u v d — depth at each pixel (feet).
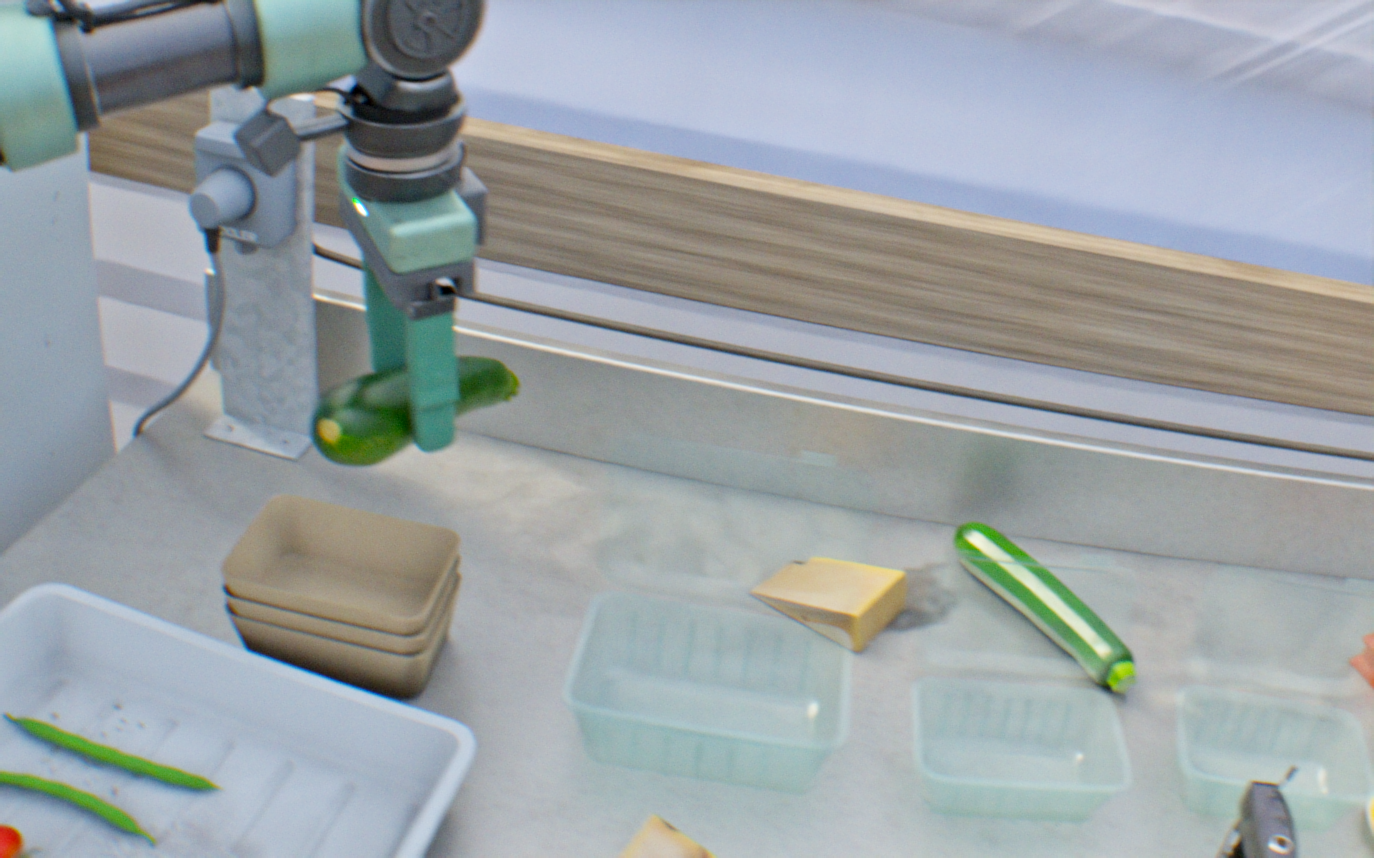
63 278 2.828
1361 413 3.385
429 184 1.891
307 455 2.870
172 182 3.080
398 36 1.724
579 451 3.195
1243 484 3.265
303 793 1.898
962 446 3.202
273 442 2.858
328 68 1.669
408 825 1.908
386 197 1.859
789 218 3.150
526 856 1.930
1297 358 3.318
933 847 2.182
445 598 2.285
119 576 2.254
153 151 3.047
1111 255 3.201
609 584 2.730
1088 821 2.322
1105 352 3.298
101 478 2.526
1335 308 3.268
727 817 2.145
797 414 3.162
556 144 3.096
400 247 1.815
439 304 1.929
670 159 3.171
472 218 1.898
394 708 1.990
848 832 2.176
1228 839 2.140
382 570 2.379
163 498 2.537
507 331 3.118
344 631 2.097
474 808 1.999
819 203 3.137
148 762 1.808
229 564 2.098
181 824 1.748
